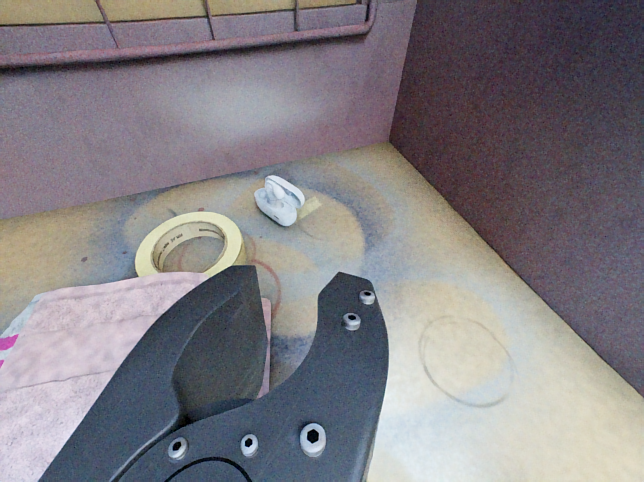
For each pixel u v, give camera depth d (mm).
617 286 232
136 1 274
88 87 304
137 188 400
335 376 81
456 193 371
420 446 216
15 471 172
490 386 243
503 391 240
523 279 310
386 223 366
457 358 258
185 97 340
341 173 433
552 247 271
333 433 69
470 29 293
